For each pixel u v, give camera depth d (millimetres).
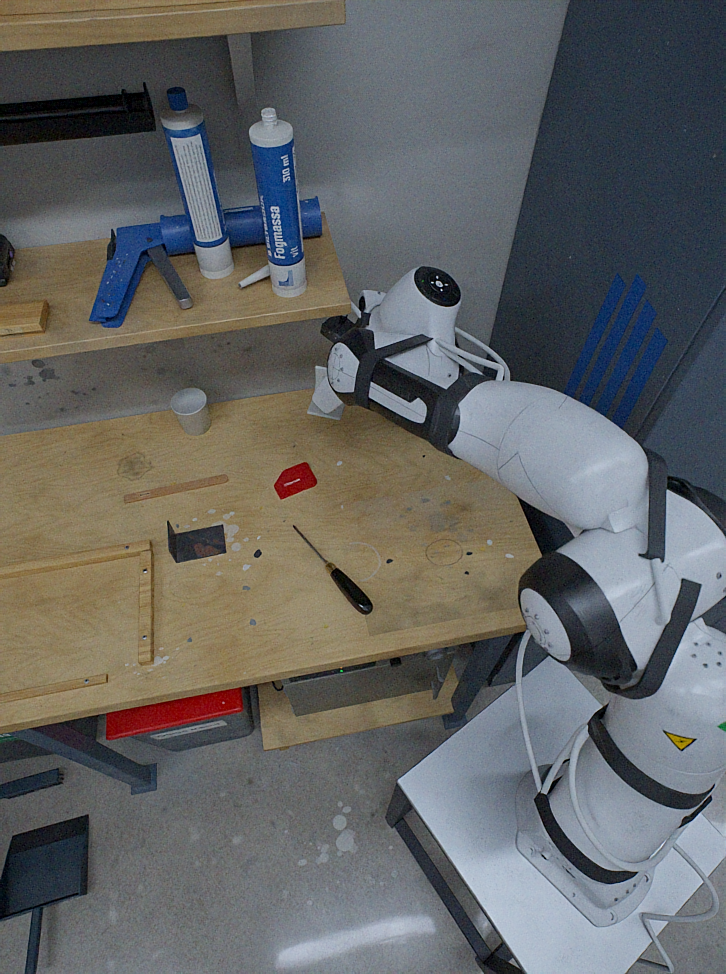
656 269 683
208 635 953
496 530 1057
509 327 1134
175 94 661
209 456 1164
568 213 853
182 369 1160
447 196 966
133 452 1173
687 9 582
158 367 1144
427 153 901
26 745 1551
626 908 884
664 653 477
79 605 986
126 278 803
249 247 889
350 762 1661
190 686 907
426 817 962
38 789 1634
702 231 604
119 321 791
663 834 599
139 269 840
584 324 860
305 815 1587
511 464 549
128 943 1439
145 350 1104
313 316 816
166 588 1002
